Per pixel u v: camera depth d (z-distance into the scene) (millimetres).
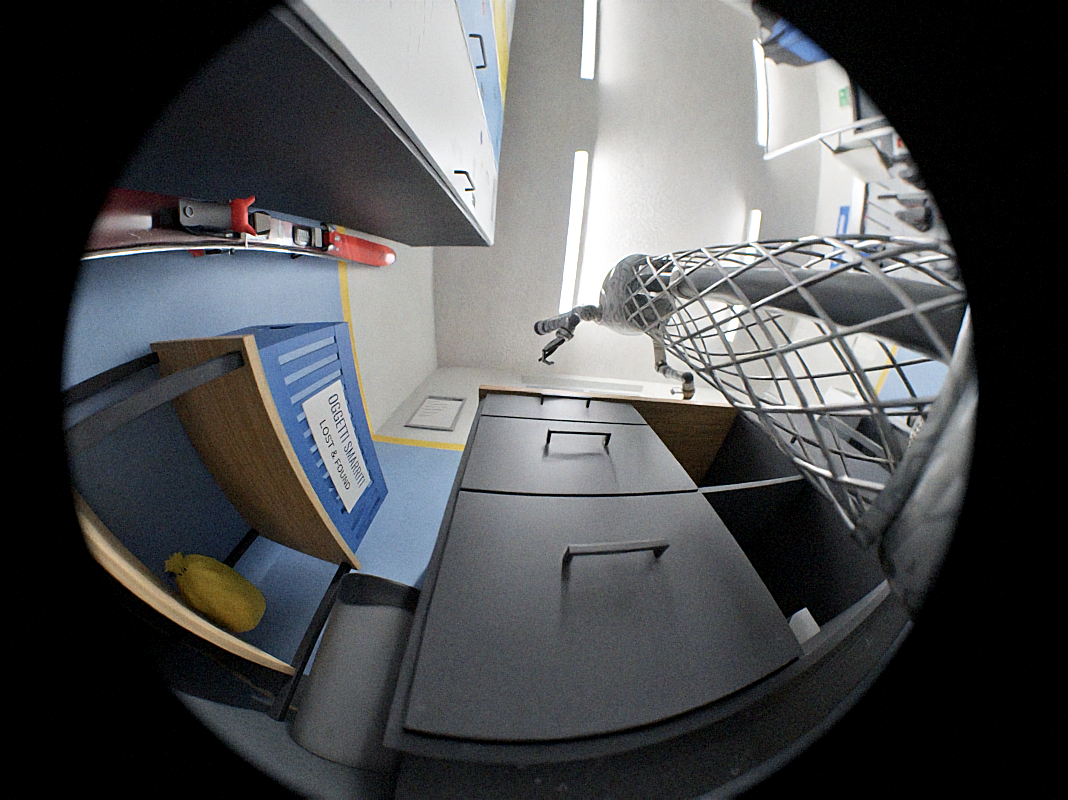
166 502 254
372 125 240
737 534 583
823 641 128
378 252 1058
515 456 517
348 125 226
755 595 217
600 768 100
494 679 165
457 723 122
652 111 1381
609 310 941
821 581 345
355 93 165
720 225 1826
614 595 255
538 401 770
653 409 832
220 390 271
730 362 331
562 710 138
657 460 525
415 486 1041
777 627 166
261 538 534
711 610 216
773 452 642
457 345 2466
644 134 1504
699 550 305
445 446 1339
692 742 103
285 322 658
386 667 262
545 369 2578
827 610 288
